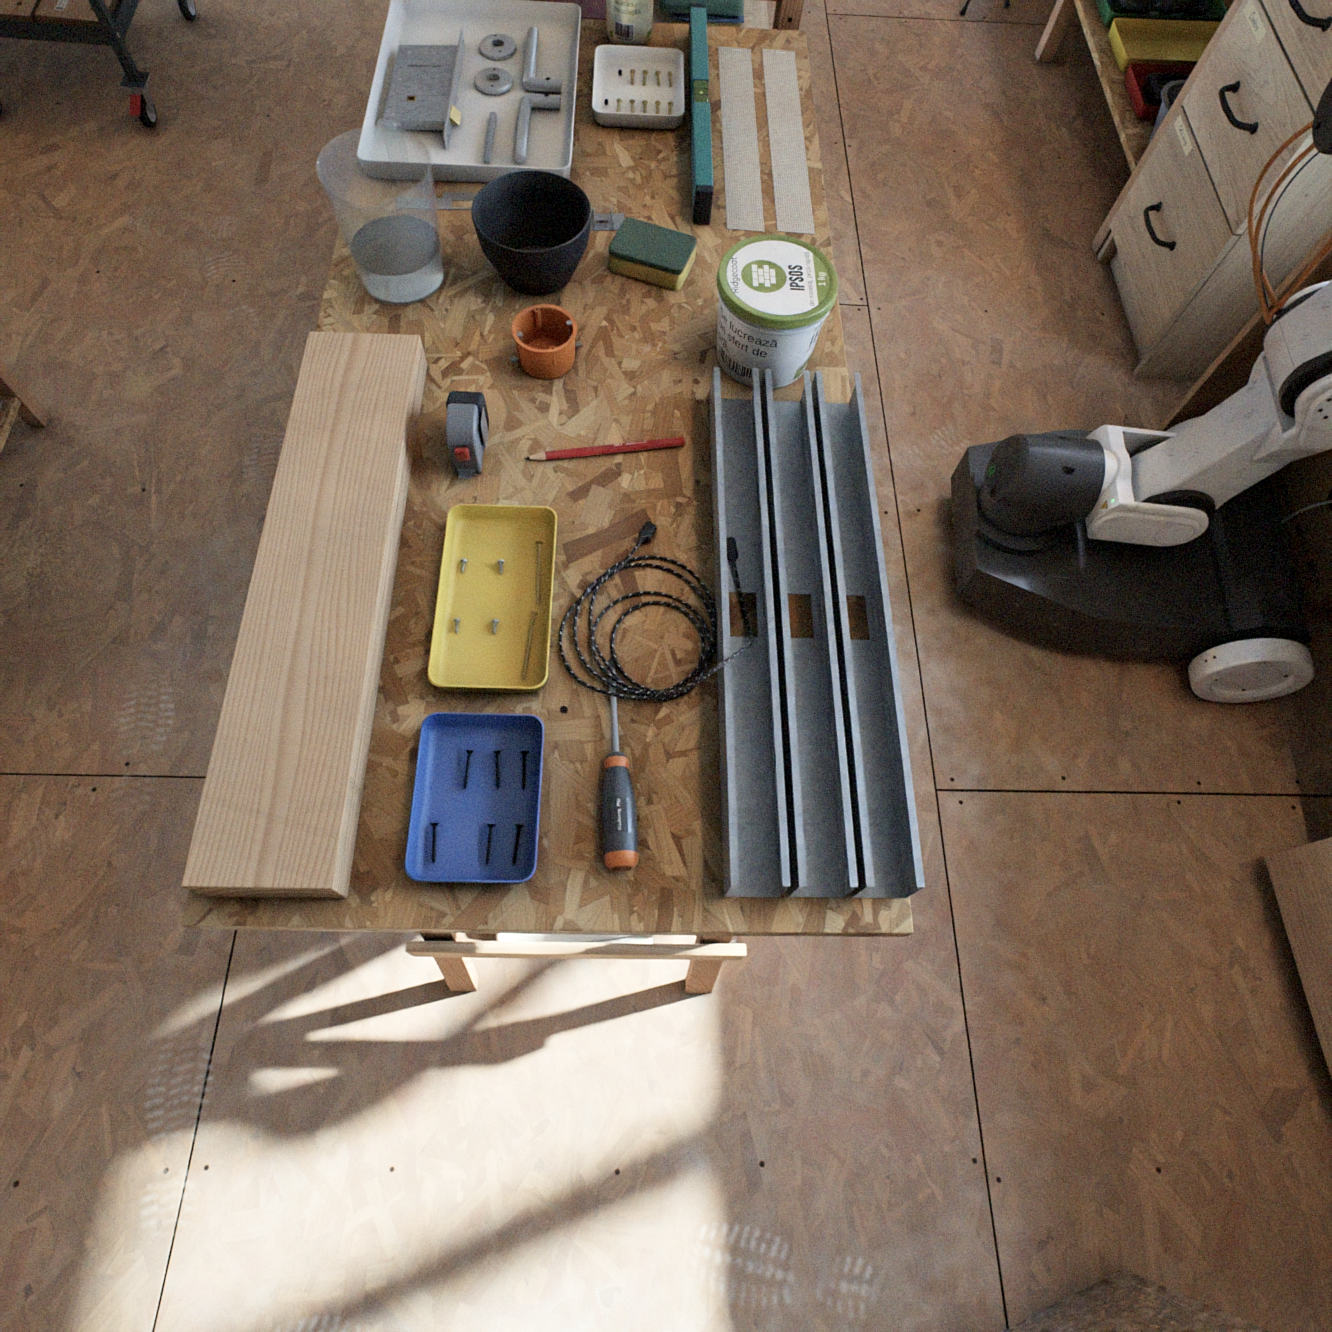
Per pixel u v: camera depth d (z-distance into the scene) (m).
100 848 1.521
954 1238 1.332
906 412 2.025
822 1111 1.399
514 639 0.841
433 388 0.970
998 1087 1.425
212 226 2.179
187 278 2.100
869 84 2.554
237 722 0.748
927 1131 1.393
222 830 0.708
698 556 0.893
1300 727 1.729
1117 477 1.545
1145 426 2.043
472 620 0.847
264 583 0.806
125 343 2.006
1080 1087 1.431
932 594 1.819
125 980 1.433
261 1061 1.392
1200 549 1.694
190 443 1.895
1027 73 2.612
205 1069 1.384
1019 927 1.537
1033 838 1.607
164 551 1.778
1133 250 2.089
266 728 0.747
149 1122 1.349
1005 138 2.476
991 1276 1.314
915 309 2.169
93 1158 1.326
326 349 0.929
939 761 1.663
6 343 1.989
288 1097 1.372
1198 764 1.685
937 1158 1.377
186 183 2.240
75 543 1.777
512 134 1.157
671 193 1.125
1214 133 1.812
